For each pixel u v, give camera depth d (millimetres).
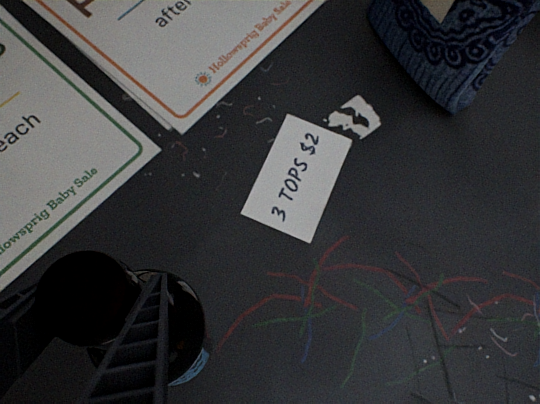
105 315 124
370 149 403
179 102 402
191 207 374
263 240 370
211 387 332
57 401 322
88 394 86
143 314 123
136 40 419
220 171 386
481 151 410
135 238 363
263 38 430
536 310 367
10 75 398
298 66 426
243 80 417
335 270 366
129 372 95
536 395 347
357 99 418
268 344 344
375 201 388
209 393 330
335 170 393
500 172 405
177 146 391
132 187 376
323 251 370
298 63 427
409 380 343
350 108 415
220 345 341
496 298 368
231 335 344
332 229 377
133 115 397
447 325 358
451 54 362
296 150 396
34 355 131
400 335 353
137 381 96
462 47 350
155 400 84
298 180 387
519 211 394
